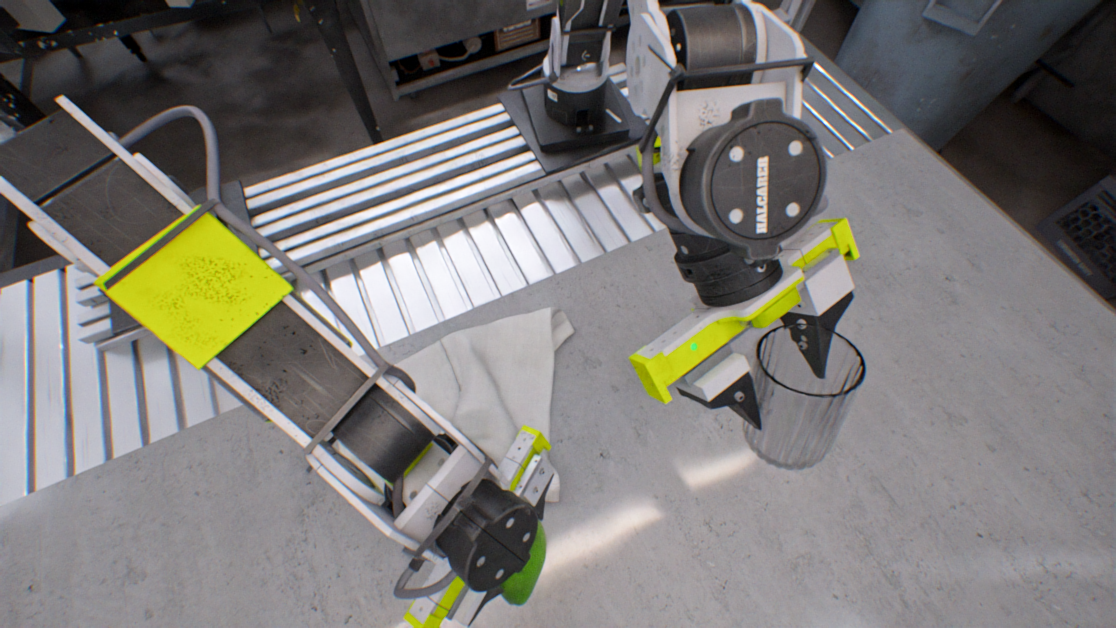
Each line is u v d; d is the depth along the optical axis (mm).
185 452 575
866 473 563
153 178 291
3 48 1008
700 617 499
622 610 502
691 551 526
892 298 667
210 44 2287
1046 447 576
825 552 526
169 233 285
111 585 513
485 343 626
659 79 253
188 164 1947
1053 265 691
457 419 555
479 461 331
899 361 625
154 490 556
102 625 497
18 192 268
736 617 499
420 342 639
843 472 563
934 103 1452
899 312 657
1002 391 607
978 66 1328
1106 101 1888
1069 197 1862
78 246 272
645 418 592
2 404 603
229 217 296
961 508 546
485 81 2166
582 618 499
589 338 641
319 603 505
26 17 1007
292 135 2018
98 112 2082
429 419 313
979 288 674
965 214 732
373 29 1638
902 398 603
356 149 1982
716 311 317
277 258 299
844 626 495
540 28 2056
